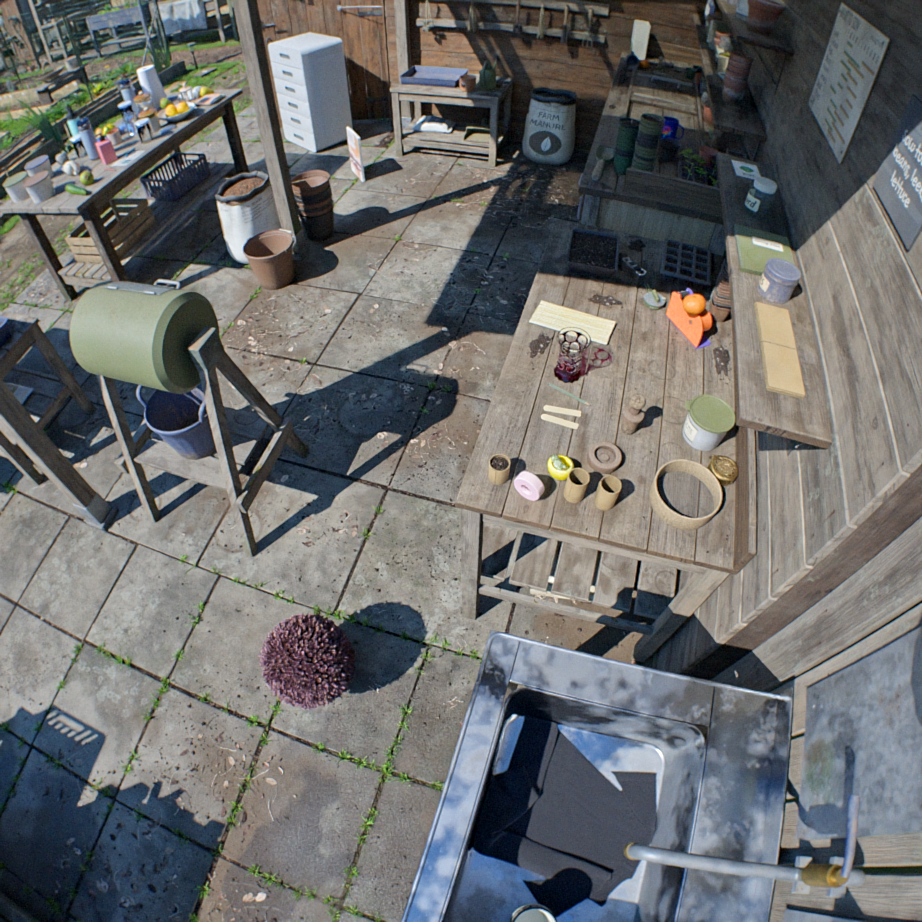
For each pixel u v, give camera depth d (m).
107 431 2.454
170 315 1.424
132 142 2.741
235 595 2.000
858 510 0.770
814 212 1.157
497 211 3.536
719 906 0.752
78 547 2.089
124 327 1.418
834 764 0.738
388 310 2.931
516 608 1.995
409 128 4.036
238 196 2.813
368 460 2.365
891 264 0.770
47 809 1.480
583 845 0.980
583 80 3.661
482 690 0.990
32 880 1.326
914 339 0.681
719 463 1.350
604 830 0.997
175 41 7.371
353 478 2.318
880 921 0.489
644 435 1.439
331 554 2.110
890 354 0.748
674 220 2.049
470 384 2.621
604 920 0.893
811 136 1.211
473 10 3.367
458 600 2.012
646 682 0.995
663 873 0.865
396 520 2.201
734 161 1.555
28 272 3.311
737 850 0.807
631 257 1.910
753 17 1.420
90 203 2.411
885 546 0.803
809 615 1.007
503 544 1.810
